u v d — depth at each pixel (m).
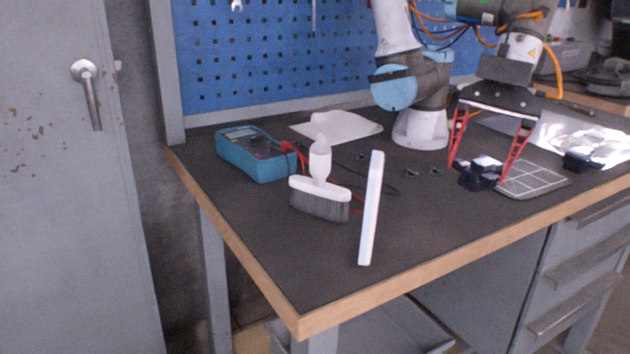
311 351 0.573
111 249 0.777
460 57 1.276
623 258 1.205
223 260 1.028
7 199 0.651
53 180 0.677
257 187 0.738
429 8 1.134
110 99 0.673
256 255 0.565
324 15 0.975
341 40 1.027
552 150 0.928
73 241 0.733
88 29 0.620
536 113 0.602
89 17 0.614
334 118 1.052
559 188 0.763
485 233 0.627
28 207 0.672
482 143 0.958
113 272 0.798
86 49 0.628
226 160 0.836
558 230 0.874
